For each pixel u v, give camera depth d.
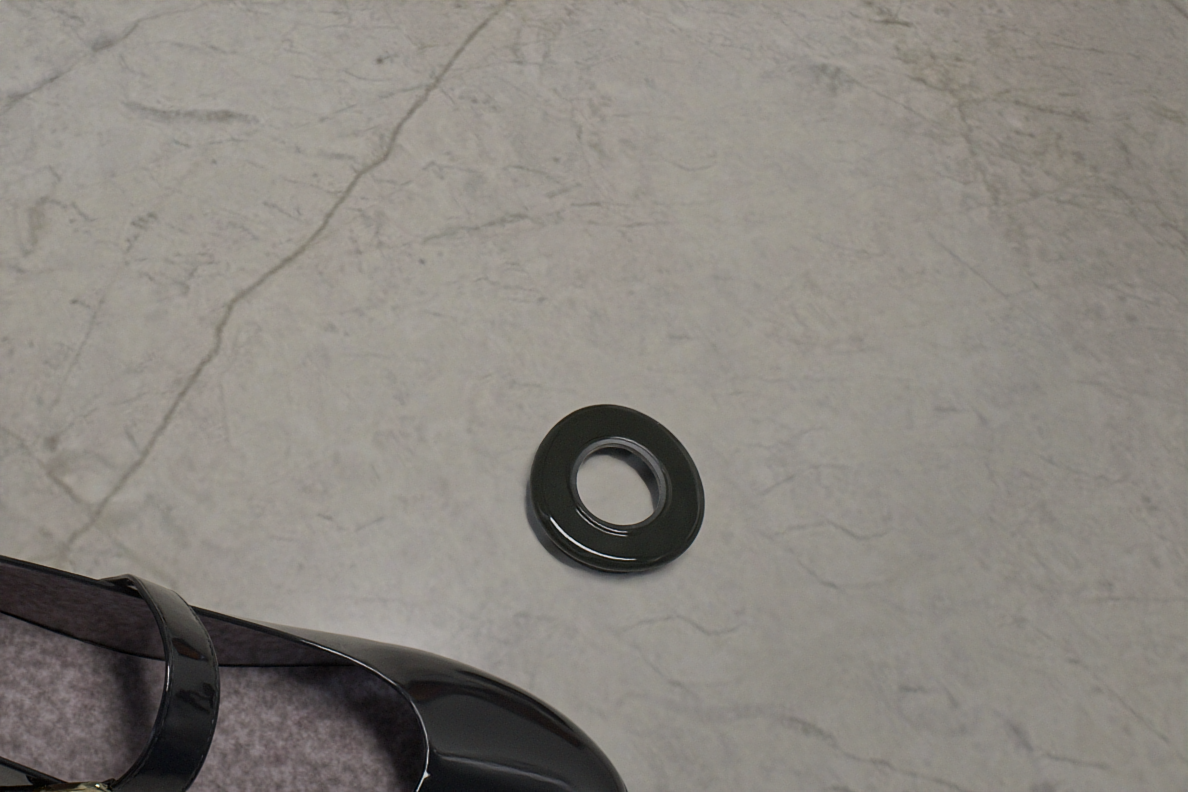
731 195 0.640
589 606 0.535
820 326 0.604
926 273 0.619
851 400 0.585
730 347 0.597
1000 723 0.514
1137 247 0.629
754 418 0.579
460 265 0.617
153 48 0.681
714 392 0.585
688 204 0.637
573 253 0.621
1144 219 0.638
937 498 0.562
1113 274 0.621
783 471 0.567
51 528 0.547
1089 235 0.632
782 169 0.649
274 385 0.583
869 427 0.578
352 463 0.565
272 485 0.559
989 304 0.611
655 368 0.591
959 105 0.671
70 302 0.603
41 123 0.654
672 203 0.637
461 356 0.592
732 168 0.648
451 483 0.561
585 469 0.565
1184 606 0.540
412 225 0.628
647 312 0.606
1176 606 0.539
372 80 0.672
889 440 0.575
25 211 0.628
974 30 0.698
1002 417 0.582
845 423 0.579
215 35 0.686
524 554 0.545
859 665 0.525
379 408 0.578
